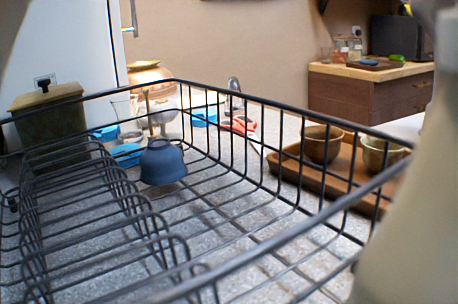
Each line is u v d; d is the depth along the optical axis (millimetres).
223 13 1298
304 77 1675
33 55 557
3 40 509
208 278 110
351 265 262
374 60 1613
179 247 318
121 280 274
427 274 73
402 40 1677
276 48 1513
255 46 1441
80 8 584
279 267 282
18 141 586
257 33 1426
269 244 124
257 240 289
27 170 277
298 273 246
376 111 1431
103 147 348
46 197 427
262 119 346
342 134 443
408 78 1552
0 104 542
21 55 541
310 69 1649
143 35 1136
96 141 342
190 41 1254
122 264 262
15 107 424
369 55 1913
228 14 1313
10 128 568
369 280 89
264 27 1438
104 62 652
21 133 448
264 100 334
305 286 257
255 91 1515
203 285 108
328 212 142
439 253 72
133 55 1139
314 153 437
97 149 316
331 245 303
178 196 414
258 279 270
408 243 79
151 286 267
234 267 115
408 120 865
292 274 272
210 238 330
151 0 1108
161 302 100
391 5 1974
